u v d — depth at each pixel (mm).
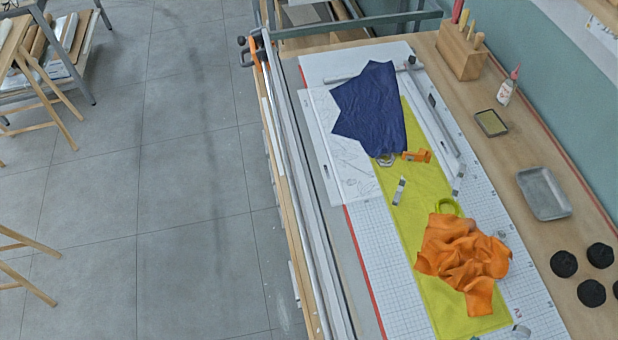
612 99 816
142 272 1719
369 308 764
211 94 2392
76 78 2180
